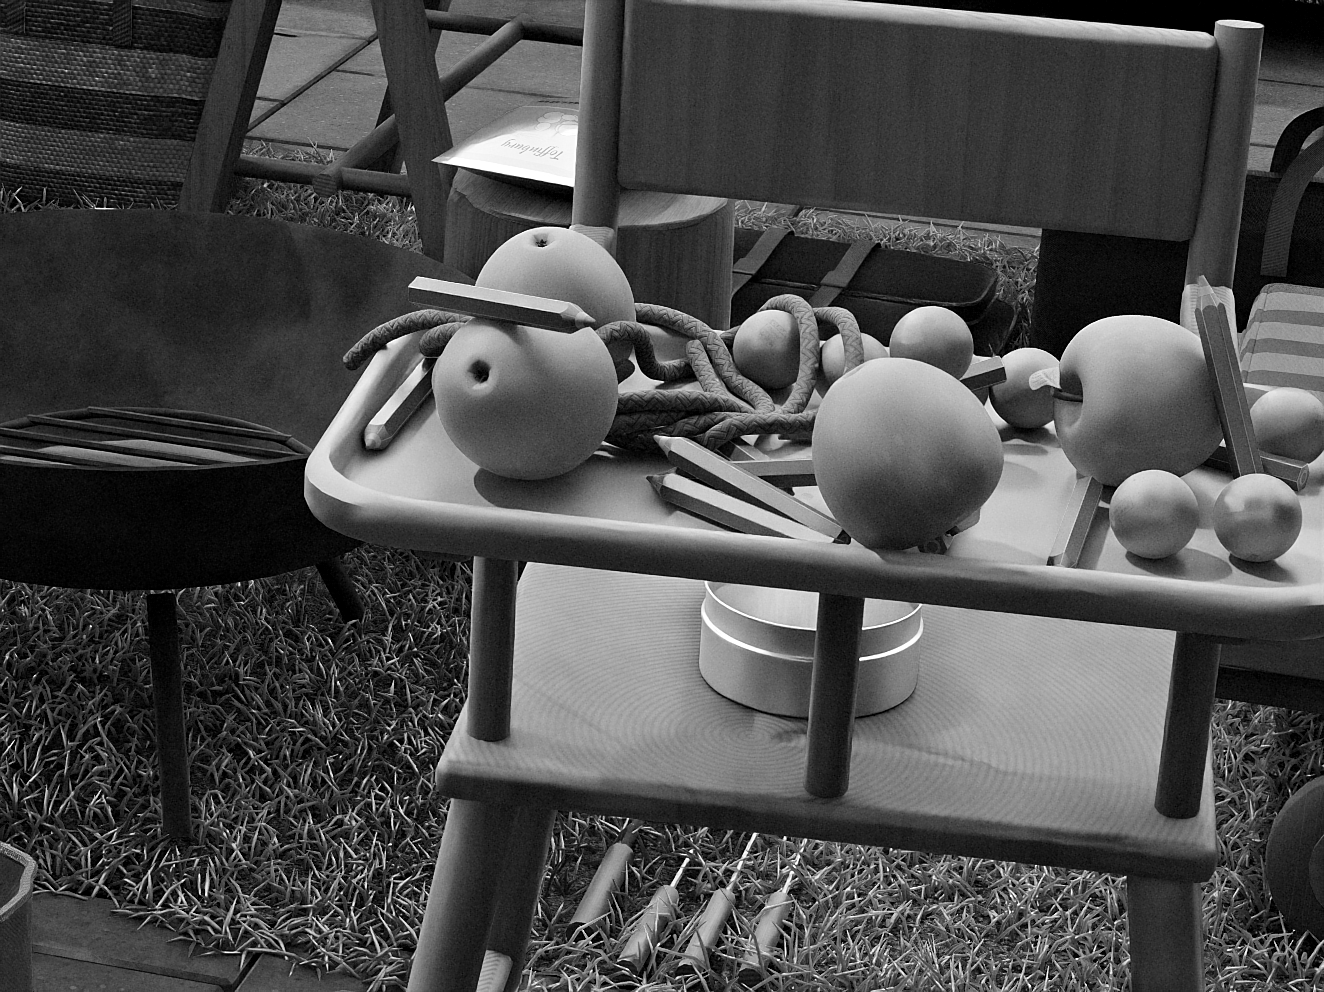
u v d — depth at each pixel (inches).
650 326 65.60
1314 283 148.18
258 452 118.77
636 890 109.27
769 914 106.53
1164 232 72.85
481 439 57.84
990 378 62.00
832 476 55.69
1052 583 55.30
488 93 198.58
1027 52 71.82
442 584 130.29
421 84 141.49
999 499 59.92
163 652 109.88
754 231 166.73
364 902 106.94
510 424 57.51
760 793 64.89
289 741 117.40
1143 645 72.44
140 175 170.91
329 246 124.91
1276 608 54.98
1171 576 57.10
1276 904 107.38
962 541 57.99
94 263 125.47
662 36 72.74
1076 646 72.18
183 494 102.87
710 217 127.41
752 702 68.19
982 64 72.04
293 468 103.76
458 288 58.32
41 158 171.67
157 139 170.07
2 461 101.87
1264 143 198.45
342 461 59.03
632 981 103.85
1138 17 226.23
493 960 82.18
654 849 111.96
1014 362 62.67
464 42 209.39
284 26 210.32
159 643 109.93
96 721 117.81
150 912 105.11
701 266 127.62
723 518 57.76
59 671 120.66
